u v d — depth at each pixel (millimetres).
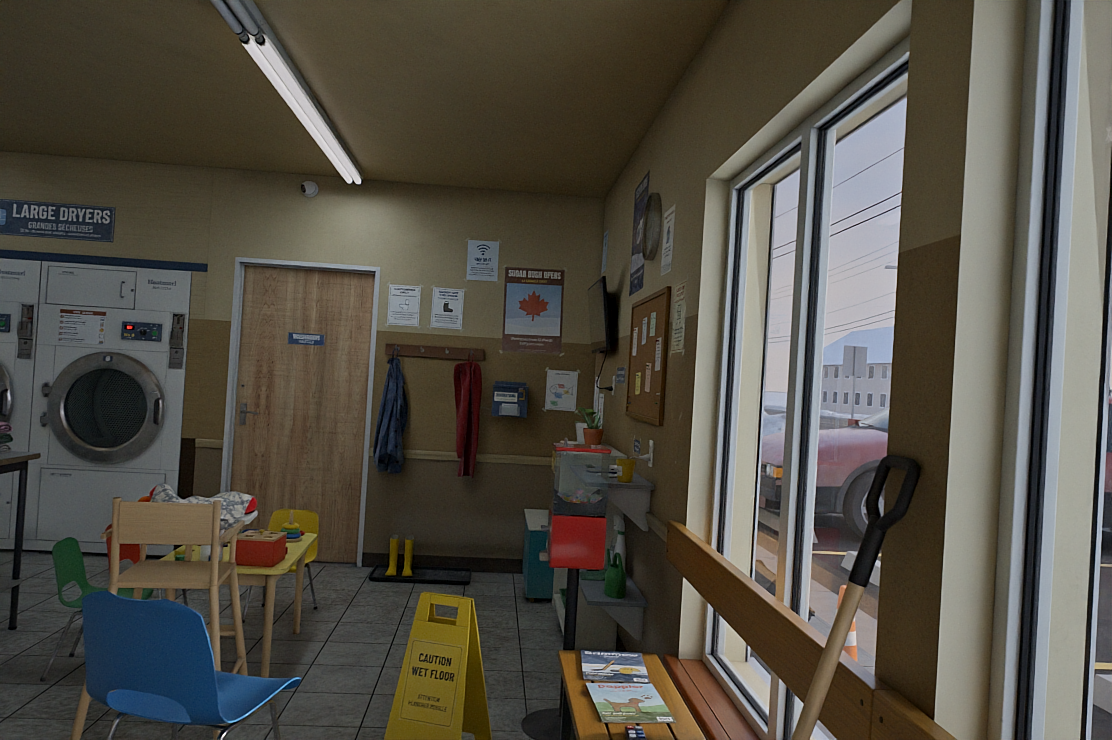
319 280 5688
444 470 5671
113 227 5515
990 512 1271
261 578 3492
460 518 5678
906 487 1330
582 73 3458
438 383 5672
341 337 5698
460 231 5690
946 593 1264
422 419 5661
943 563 1264
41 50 3572
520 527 5710
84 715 2775
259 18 3033
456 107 4000
